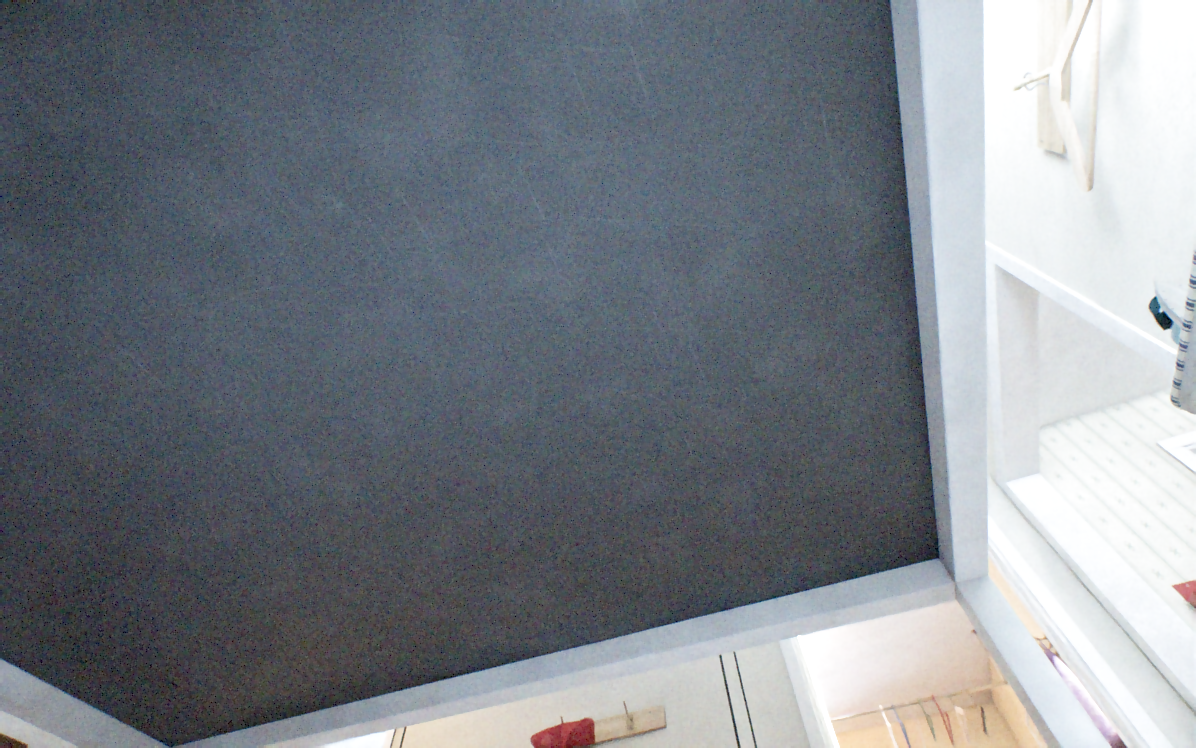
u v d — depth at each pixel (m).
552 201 0.482
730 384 0.594
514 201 0.481
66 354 0.562
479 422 0.619
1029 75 1.378
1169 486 2.229
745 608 0.817
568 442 0.638
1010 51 1.411
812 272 0.522
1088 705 2.294
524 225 0.493
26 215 0.482
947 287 0.488
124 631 0.839
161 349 0.560
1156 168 1.132
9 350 0.559
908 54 0.403
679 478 0.673
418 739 2.838
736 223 0.495
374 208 0.483
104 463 0.646
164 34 0.409
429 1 0.399
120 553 0.737
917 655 3.811
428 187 0.473
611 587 0.793
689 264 0.516
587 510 0.702
